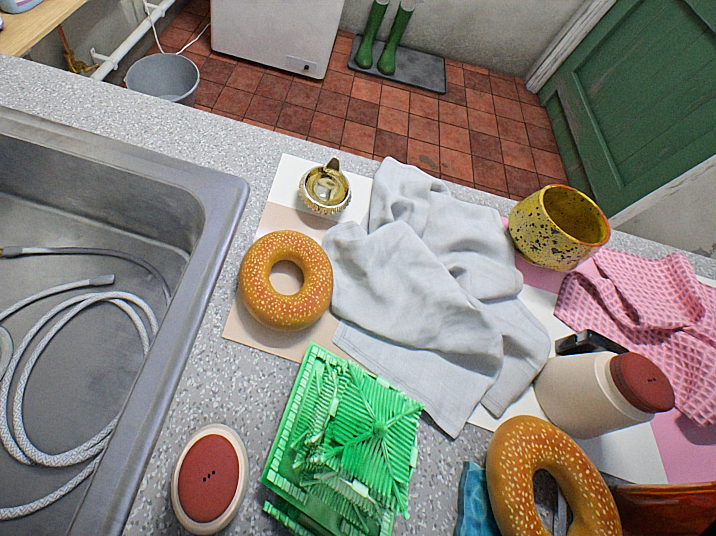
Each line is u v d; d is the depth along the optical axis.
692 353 0.418
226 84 1.895
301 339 0.400
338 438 0.263
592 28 1.852
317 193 0.514
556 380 0.376
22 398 0.471
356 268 0.441
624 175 1.464
